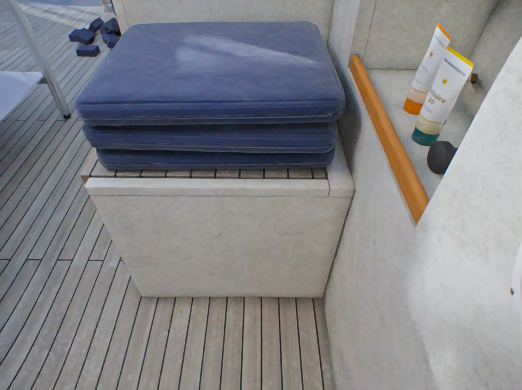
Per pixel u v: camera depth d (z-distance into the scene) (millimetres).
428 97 492
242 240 756
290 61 656
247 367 822
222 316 912
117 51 698
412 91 569
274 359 836
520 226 237
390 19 643
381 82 673
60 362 827
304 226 718
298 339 870
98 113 561
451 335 320
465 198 301
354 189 636
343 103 572
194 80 603
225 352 847
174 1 845
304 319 908
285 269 843
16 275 998
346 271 701
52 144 1455
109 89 579
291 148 600
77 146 1445
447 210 330
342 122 741
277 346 858
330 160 660
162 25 804
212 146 602
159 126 600
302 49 699
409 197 421
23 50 2164
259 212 685
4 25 2454
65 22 2543
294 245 768
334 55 831
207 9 858
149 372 813
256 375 810
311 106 560
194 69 634
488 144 270
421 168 486
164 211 684
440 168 461
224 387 791
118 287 973
